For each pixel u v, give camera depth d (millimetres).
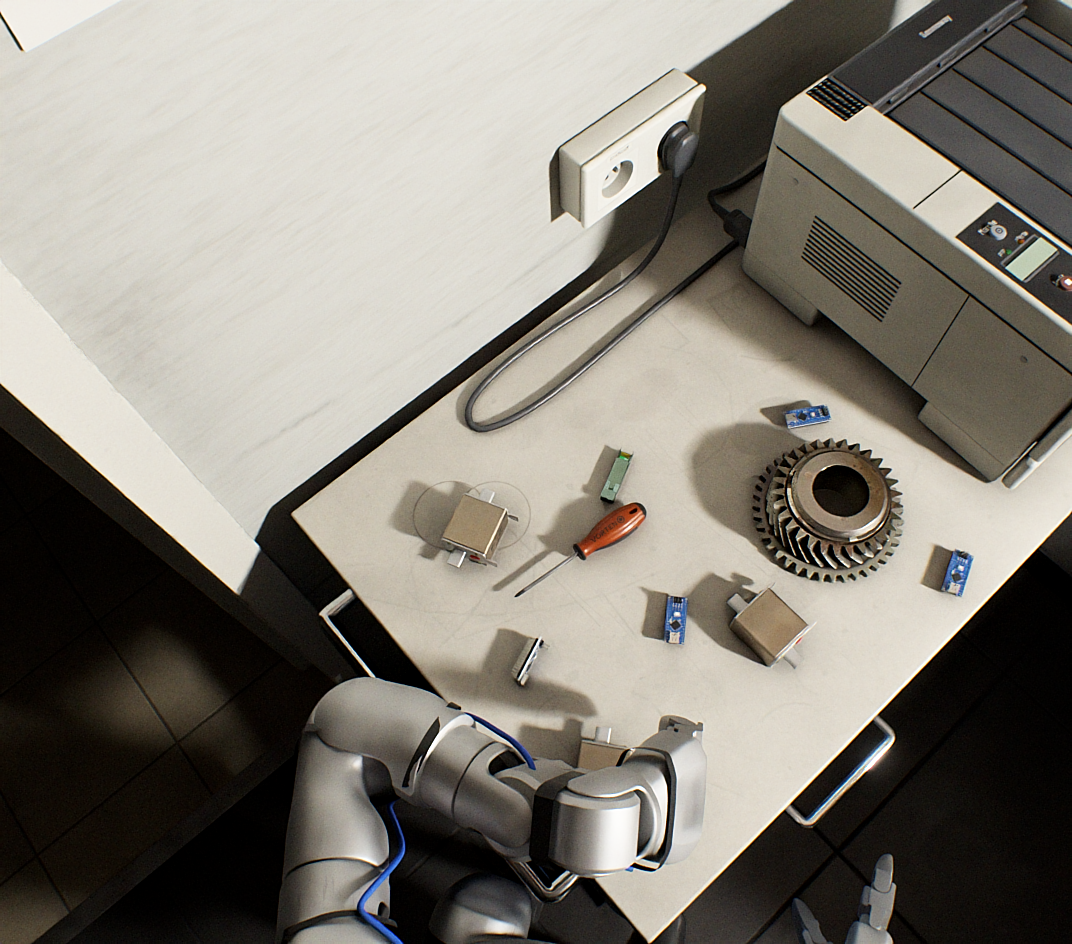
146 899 1542
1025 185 769
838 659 807
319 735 629
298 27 546
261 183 613
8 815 1610
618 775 578
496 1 641
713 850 746
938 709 1612
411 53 622
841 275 852
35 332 557
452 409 933
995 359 758
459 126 708
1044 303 688
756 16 884
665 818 597
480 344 971
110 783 1627
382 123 650
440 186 743
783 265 914
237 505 868
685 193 1048
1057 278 697
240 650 1720
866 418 906
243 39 526
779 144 806
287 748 1637
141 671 1712
